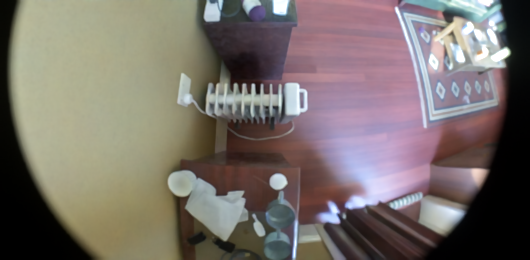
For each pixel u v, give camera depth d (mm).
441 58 1413
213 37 838
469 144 1033
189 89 708
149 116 440
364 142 1223
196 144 771
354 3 1695
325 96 1378
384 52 1482
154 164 431
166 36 536
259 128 1323
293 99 763
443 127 1161
